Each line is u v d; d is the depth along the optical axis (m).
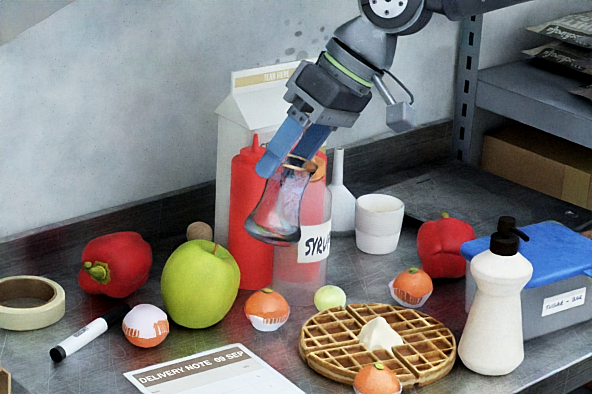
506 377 1.503
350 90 1.466
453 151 2.157
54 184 1.675
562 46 2.168
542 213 1.888
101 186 1.727
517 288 1.467
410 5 1.426
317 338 1.531
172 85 1.753
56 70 1.623
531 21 2.220
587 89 1.993
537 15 2.226
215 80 1.799
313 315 1.581
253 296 1.573
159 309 1.519
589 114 1.965
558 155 2.088
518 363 1.503
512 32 2.194
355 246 1.807
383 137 2.025
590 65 1.975
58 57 1.619
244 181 1.619
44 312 1.542
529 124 2.031
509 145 2.126
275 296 1.569
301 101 1.460
